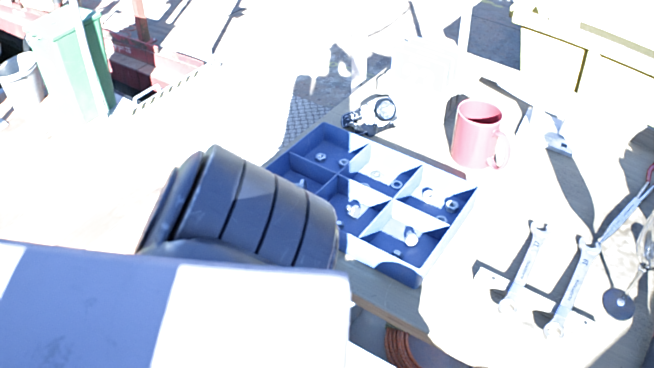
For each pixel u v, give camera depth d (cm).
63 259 17.1
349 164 80.4
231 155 27.3
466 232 74.0
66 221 190.8
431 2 352.0
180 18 342.0
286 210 26.3
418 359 115.6
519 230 73.8
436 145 90.1
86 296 15.9
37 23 219.4
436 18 328.6
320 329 15.0
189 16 343.6
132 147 226.6
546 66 175.4
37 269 16.7
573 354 56.8
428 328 61.9
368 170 84.7
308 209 27.5
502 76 103.3
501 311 60.1
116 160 219.8
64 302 15.7
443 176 78.3
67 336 14.6
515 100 101.6
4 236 184.4
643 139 88.1
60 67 215.6
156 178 209.3
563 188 80.5
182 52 298.5
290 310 15.5
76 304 15.6
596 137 91.6
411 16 330.4
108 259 17.2
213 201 24.3
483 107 84.5
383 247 72.0
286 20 327.9
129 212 194.2
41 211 195.5
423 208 77.6
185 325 15.1
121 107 253.7
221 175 25.3
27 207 197.7
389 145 90.3
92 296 15.9
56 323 15.0
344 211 77.6
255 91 257.4
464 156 83.6
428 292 66.1
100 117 246.2
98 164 218.1
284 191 27.3
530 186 81.2
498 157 87.2
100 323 15.1
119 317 15.3
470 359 58.8
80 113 237.1
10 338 14.4
